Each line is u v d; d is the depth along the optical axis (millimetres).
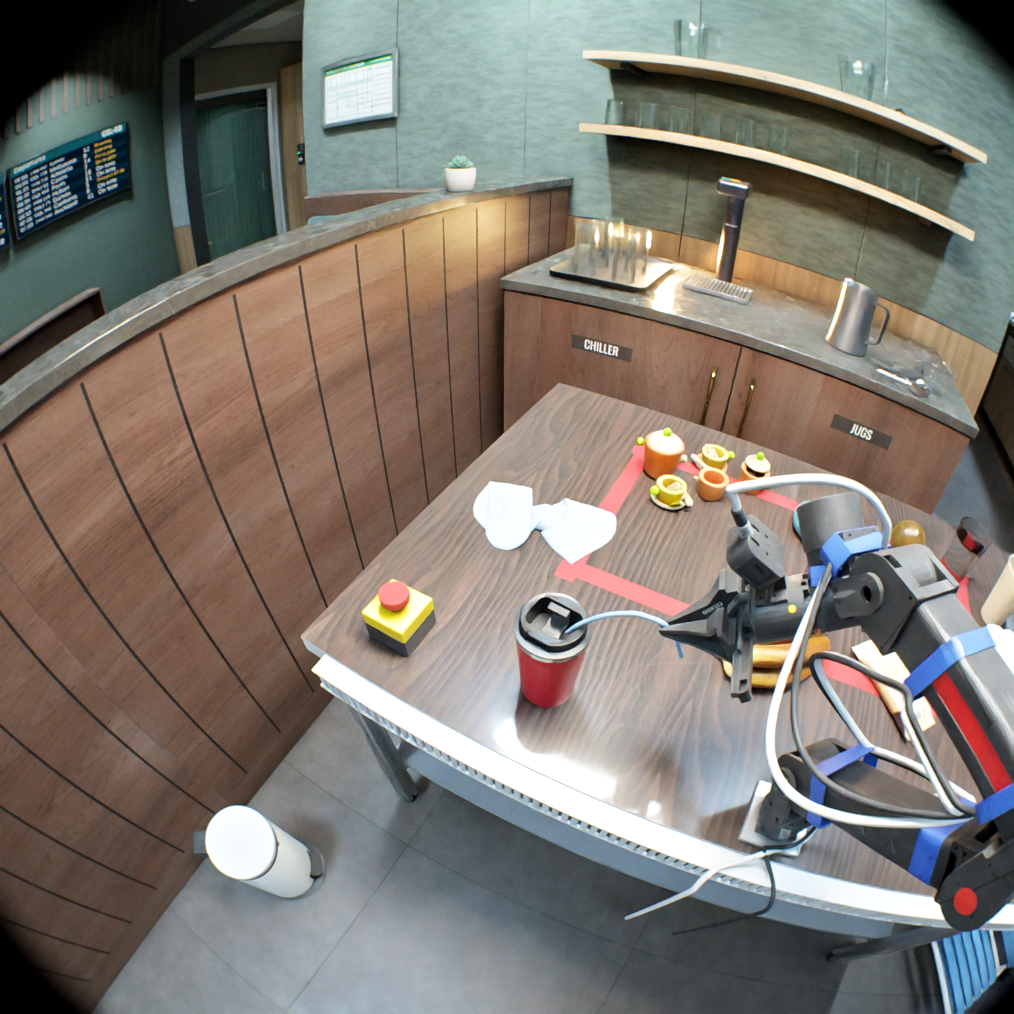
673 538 851
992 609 684
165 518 727
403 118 1618
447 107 1528
